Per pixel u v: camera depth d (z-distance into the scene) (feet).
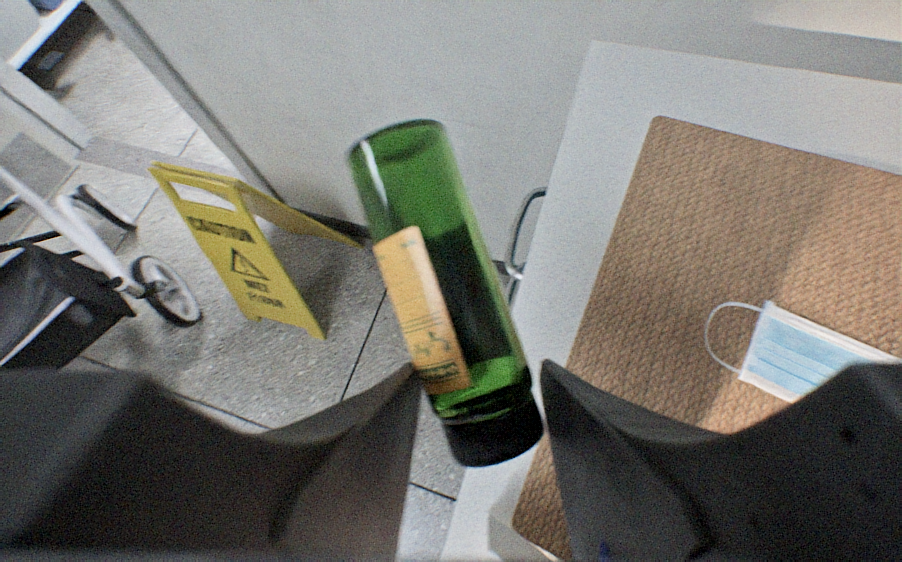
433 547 3.530
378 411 0.289
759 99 1.381
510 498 1.005
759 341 1.074
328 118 2.999
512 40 1.985
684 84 1.433
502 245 3.906
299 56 2.533
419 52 2.221
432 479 3.729
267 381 4.207
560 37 1.895
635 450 0.208
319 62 2.524
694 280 1.159
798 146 1.300
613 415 0.256
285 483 0.168
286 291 3.691
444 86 2.378
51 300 3.078
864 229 1.170
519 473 1.024
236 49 2.656
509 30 1.944
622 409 0.267
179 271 4.792
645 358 1.092
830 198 1.215
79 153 5.643
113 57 6.340
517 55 2.049
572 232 1.258
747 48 1.685
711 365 1.070
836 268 1.136
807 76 1.399
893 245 1.146
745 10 1.568
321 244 4.758
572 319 1.157
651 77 1.458
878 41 1.522
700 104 1.395
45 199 5.312
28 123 5.041
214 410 4.144
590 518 0.287
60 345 3.243
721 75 1.433
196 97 3.287
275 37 2.455
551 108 2.275
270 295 3.852
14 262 3.168
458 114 2.544
